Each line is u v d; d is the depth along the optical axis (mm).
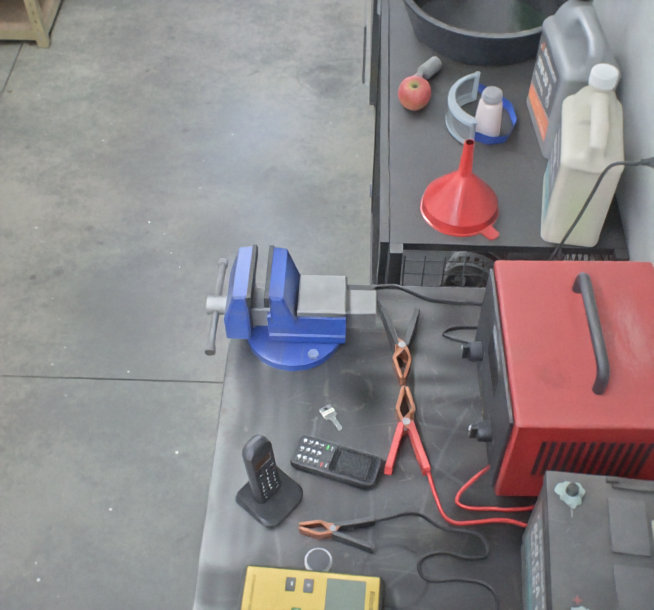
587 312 1276
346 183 3094
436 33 1989
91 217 3001
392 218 1728
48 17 3578
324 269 2852
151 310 2754
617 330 1310
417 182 1789
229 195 3062
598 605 1075
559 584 1091
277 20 3687
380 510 1373
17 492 2379
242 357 1552
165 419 2513
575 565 1106
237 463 1425
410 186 1782
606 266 1387
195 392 2568
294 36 3619
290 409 1486
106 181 3107
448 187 1679
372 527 1356
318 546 1338
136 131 3268
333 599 1245
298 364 1522
